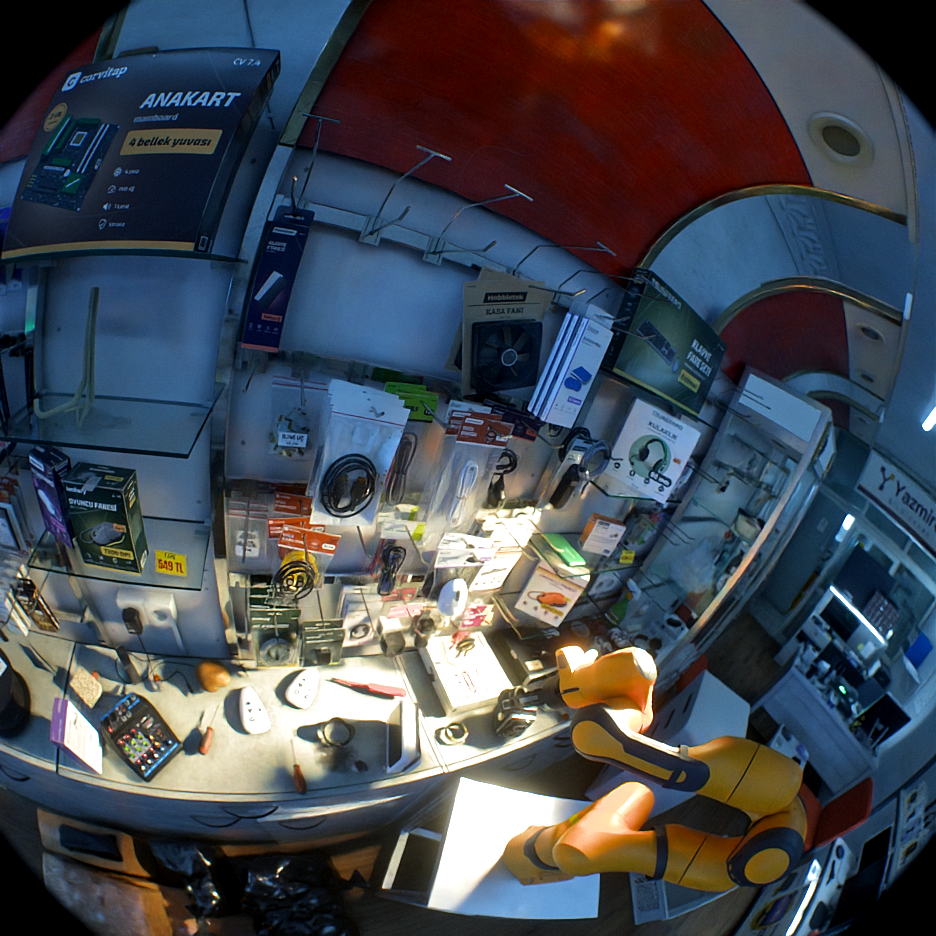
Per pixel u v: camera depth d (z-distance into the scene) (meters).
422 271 0.550
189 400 0.484
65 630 0.500
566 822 0.512
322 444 0.542
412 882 0.886
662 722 1.459
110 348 0.364
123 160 0.146
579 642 1.264
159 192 0.199
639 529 1.202
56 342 0.291
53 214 0.122
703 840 0.290
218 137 0.196
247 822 0.580
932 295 0.394
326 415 0.518
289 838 0.781
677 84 0.248
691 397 0.889
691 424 1.130
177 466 0.524
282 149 0.323
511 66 0.291
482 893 0.455
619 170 0.476
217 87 0.151
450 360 0.630
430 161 0.427
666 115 0.325
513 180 0.486
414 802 0.883
